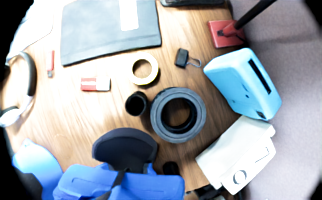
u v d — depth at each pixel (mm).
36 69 237
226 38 280
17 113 208
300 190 188
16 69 225
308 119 175
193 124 262
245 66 174
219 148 286
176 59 272
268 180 319
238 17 288
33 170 193
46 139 263
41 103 252
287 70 206
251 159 230
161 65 283
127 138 237
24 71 232
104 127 282
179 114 300
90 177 190
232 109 316
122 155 238
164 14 270
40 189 180
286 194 235
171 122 300
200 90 300
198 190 442
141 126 292
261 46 255
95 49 249
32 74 218
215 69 234
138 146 250
